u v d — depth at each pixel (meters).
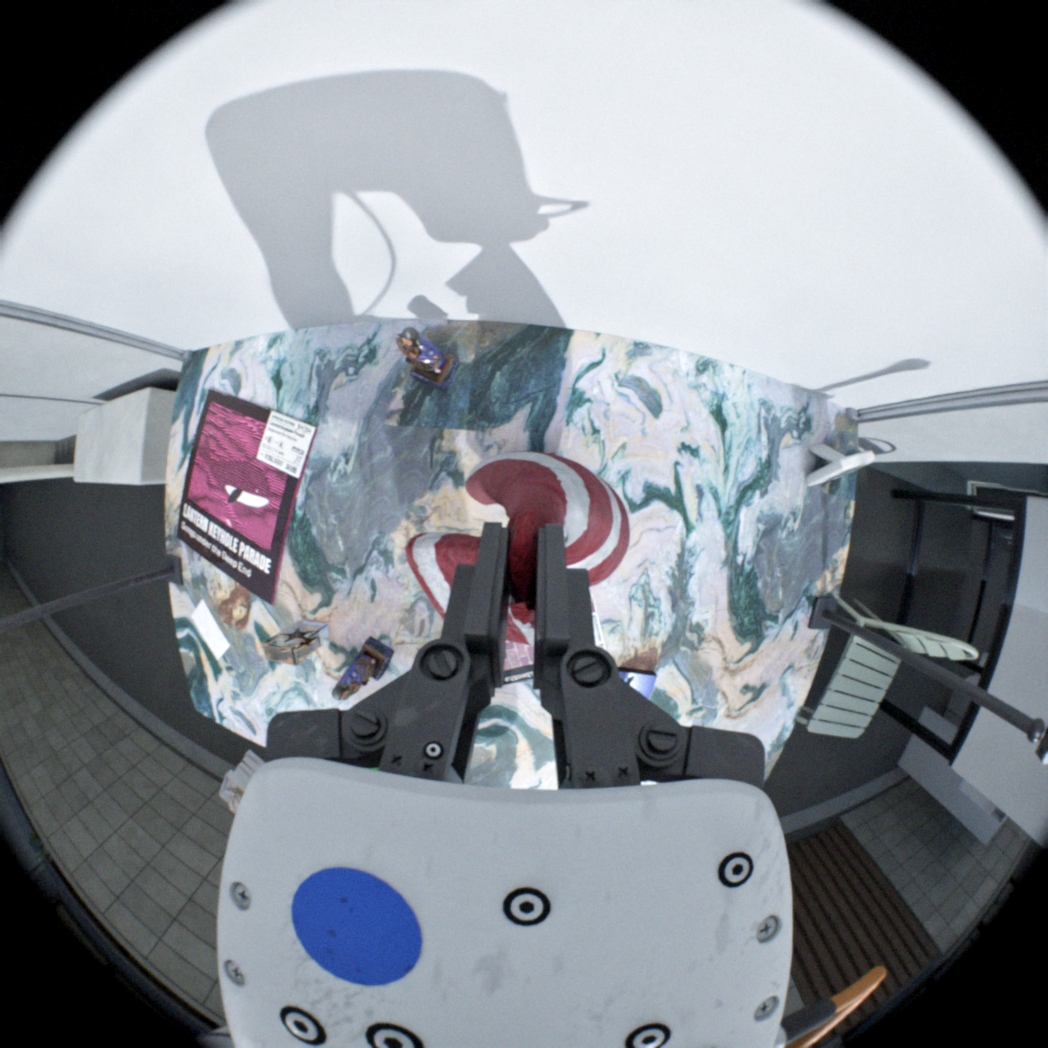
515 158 0.162
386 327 0.479
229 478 0.506
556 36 0.051
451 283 0.367
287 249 0.250
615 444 0.495
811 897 0.895
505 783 0.569
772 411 0.481
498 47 0.060
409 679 0.069
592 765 0.056
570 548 0.165
